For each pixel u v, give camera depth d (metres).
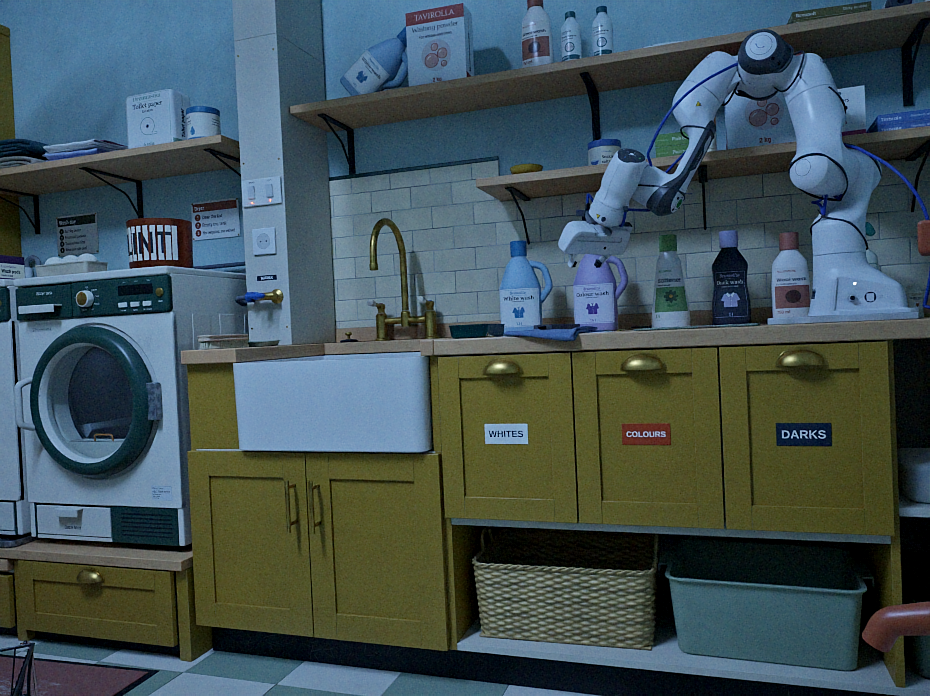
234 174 2.762
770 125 1.943
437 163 2.498
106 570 2.179
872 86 2.070
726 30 2.189
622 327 2.299
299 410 1.961
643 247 2.278
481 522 1.850
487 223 2.439
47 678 2.037
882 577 1.650
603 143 2.191
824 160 1.607
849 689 1.589
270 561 2.041
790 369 1.590
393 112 2.424
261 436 2.003
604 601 1.810
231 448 2.086
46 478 2.316
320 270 2.548
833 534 1.590
